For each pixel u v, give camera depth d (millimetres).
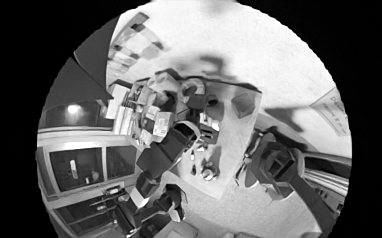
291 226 671
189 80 429
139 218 195
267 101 372
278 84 202
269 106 405
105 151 1106
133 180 1901
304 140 415
